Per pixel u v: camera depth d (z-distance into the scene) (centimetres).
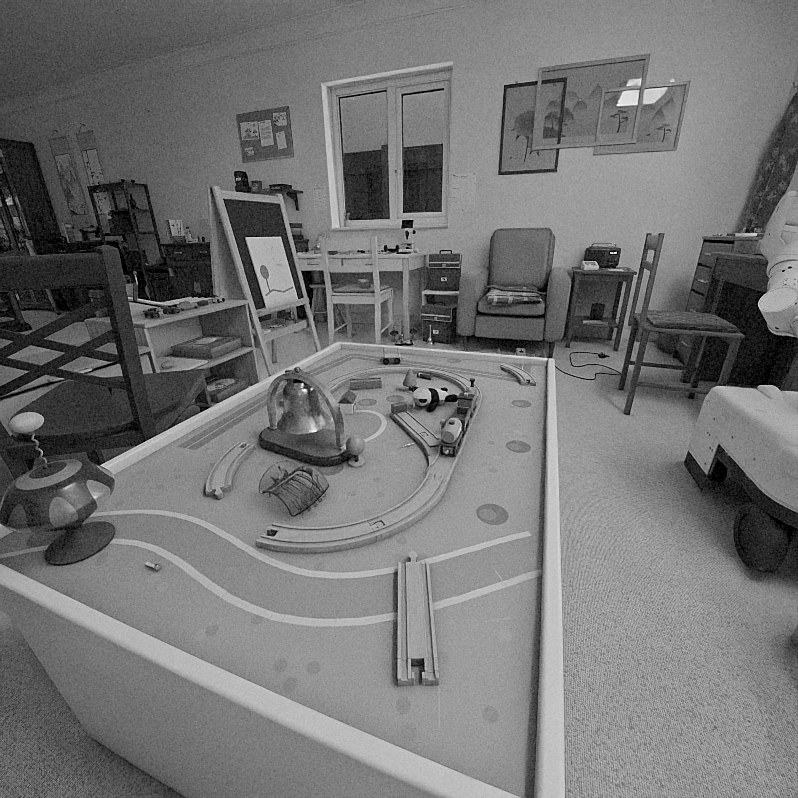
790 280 88.6
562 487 139.2
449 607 44.2
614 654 83.0
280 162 373.8
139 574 49.2
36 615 44.9
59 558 50.8
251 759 43.0
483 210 328.9
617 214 297.0
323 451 73.4
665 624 89.0
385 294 310.1
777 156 231.8
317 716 32.2
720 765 64.1
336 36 315.6
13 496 45.8
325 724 31.7
